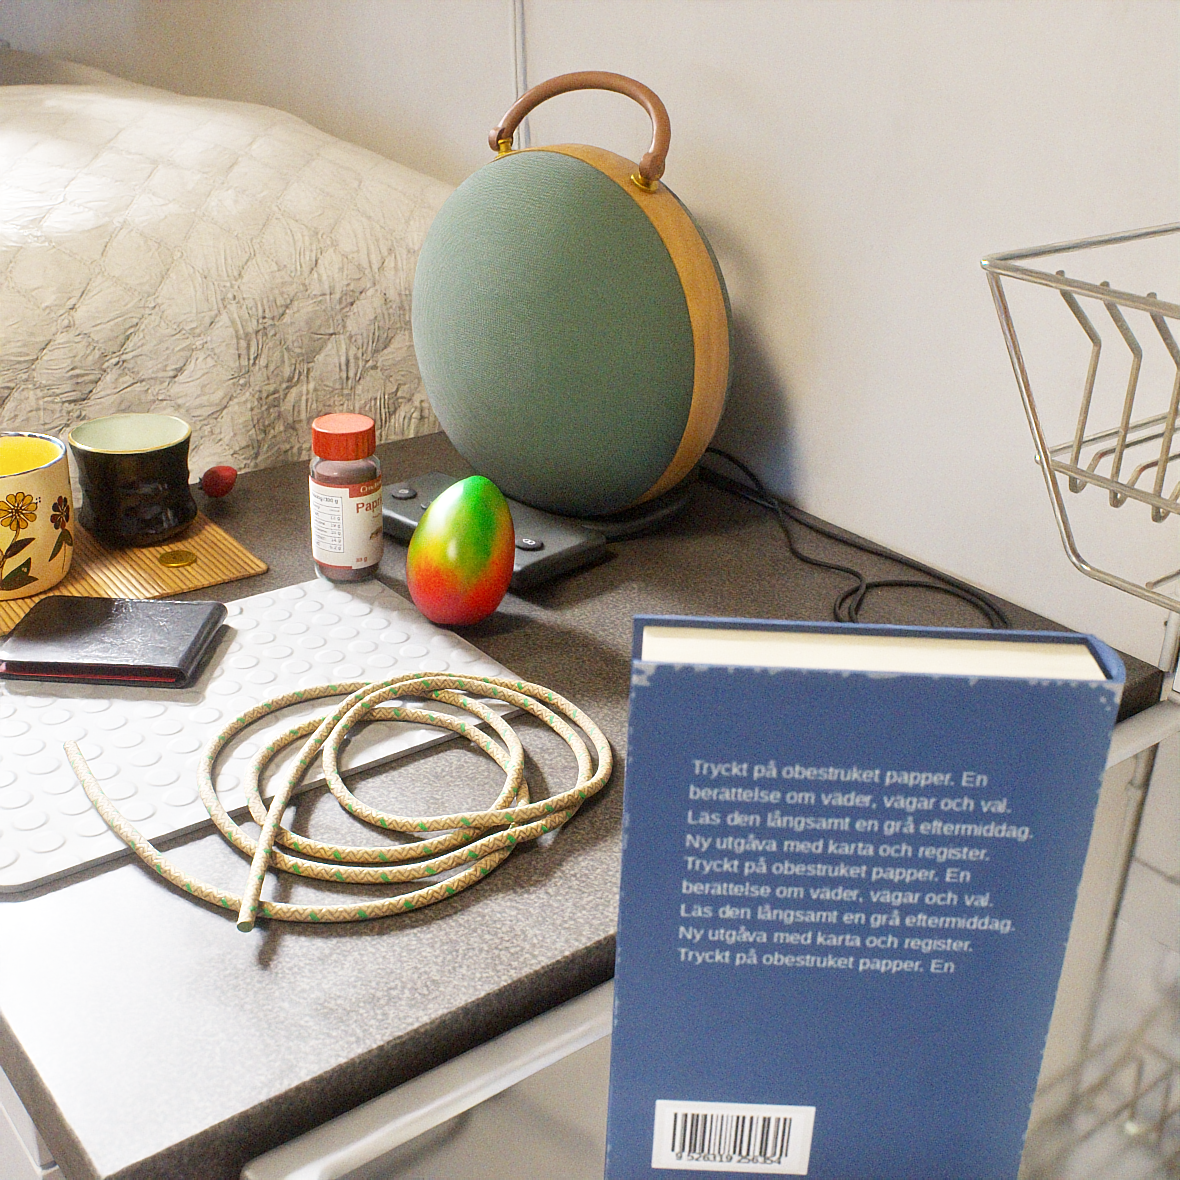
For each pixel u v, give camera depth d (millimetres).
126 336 1044
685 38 1056
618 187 909
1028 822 442
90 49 1920
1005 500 930
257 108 1318
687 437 937
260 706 765
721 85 1039
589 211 899
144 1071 543
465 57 1272
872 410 1000
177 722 760
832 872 452
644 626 451
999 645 448
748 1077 487
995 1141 497
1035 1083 486
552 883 655
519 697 783
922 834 445
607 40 1122
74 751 718
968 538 960
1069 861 448
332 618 875
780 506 1055
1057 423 885
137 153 1120
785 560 988
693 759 436
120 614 839
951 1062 483
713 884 455
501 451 983
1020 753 432
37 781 706
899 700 426
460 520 844
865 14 925
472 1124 549
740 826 445
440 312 979
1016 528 928
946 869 450
